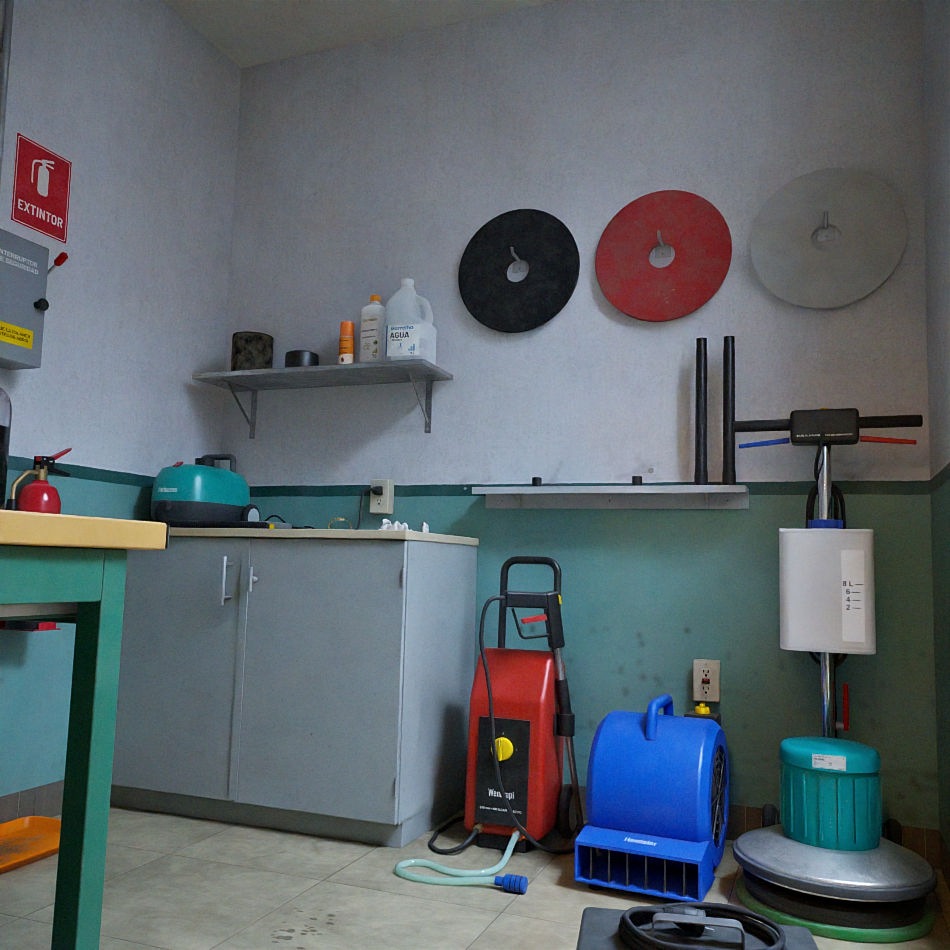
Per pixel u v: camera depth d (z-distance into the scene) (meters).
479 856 2.379
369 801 2.421
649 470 2.788
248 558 2.638
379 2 3.102
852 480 2.573
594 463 2.855
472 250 3.059
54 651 2.654
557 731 2.520
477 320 3.022
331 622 2.519
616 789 2.197
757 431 2.474
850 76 2.690
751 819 2.580
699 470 2.640
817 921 1.944
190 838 2.470
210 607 2.673
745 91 2.801
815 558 2.220
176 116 3.182
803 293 2.641
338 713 2.482
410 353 2.913
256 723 2.575
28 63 2.596
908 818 2.437
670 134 2.874
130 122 2.971
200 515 2.867
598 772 2.228
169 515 2.854
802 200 2.677
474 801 2.471
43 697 2.616
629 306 2.830
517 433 2.961
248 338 3.162
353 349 3.076
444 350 3.090
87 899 0.823
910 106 2.620
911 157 2.605
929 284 2.470
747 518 2.667
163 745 2.684
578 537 2.850
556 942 1.849
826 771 2.040
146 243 3.033
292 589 2.576
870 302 2.604
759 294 2.721
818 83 2.722
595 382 2.881
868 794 2.038
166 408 3.114
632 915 1.169
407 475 3.093
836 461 2.594
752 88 2.794
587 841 2.148
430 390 3.088
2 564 0.741
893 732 2.471
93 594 0.831
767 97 2.774
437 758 2.646
